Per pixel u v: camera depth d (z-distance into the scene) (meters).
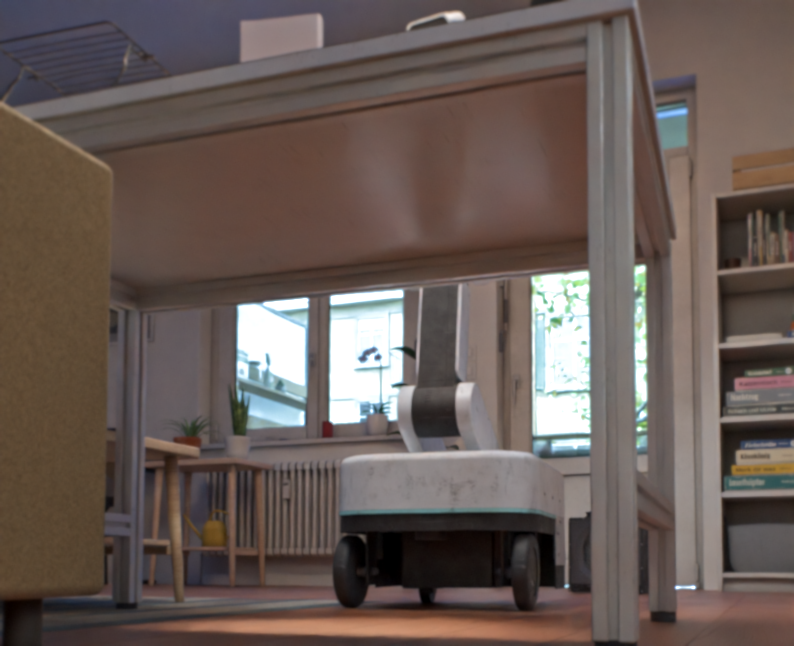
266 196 1.650
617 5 1.096
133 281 2.145
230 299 2.121
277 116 1.253
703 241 4.373
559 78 1.156
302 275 2.066
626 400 1.076
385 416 4.930
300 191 1.627
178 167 1.530
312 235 1.844
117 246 1.910
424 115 1.352
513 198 1.657
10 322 0.980
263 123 1.288
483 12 4.703
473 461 2.174
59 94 5.530
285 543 4.963
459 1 4.612
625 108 1.096
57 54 5.097
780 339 3.903
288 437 5.230
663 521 1.513
